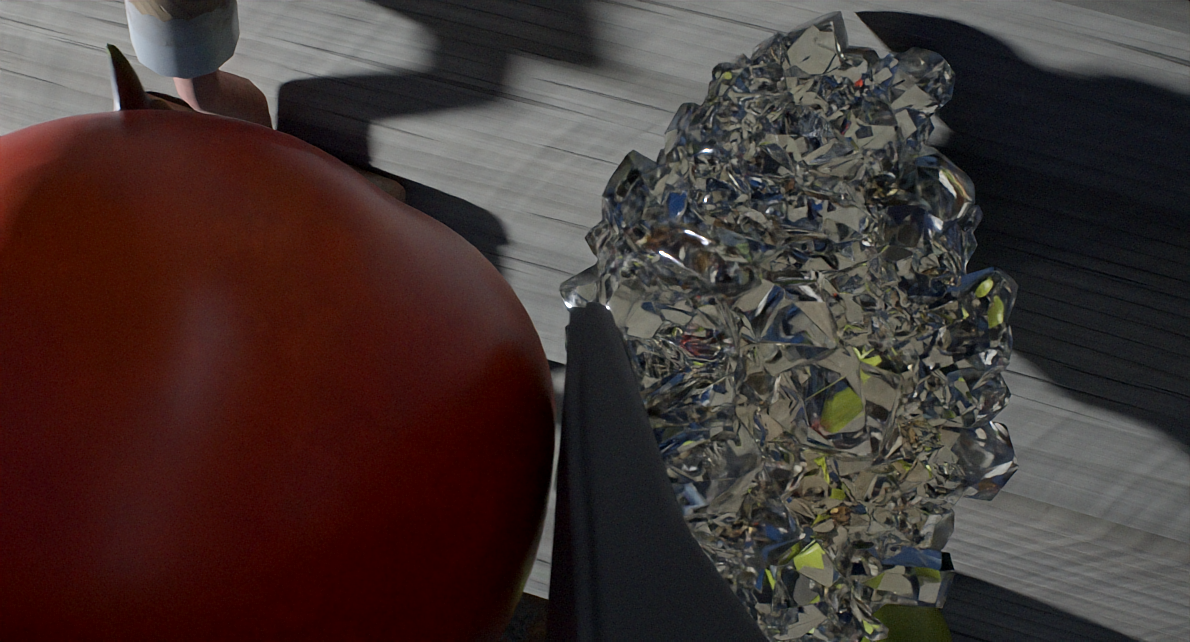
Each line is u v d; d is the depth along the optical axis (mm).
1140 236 318
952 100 305
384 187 396
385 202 113
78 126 107
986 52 291
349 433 100
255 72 384
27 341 97
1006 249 337
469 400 109
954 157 319
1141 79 282
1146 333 344
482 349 112
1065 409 380
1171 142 292
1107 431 382
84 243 99
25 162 104
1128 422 375
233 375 97
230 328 98
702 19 312
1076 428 385
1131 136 295
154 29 317
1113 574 441
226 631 97
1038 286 344
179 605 96
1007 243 336
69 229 100
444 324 109
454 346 109
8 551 96
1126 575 439
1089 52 281
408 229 112
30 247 99
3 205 101
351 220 107
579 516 95
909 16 291
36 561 95
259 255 101
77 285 98
